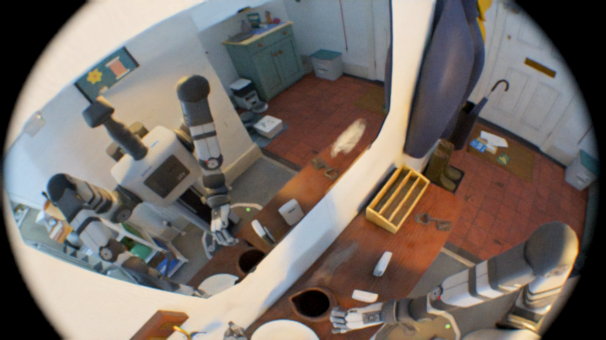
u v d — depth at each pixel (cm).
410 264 77.3
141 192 20.2
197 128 21.6
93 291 20.7
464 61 52.8
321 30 25.6
